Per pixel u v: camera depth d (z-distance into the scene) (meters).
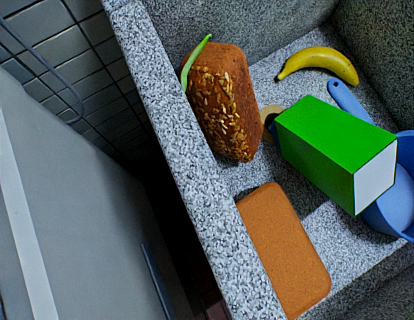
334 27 0.535
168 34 0.336
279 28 0.464
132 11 0.262
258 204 0.391
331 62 0.484
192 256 1.020
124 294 0.337
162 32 0.328
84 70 0.459
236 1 0.351
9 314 0.189
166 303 0.481
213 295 0.986
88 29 0.398
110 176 0.495
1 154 0.221
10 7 0.319
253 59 0.508
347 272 0.432
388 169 0.334
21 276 0.195
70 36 0.392
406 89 0.437
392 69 0.447
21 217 0.210
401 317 0.330
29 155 0.250
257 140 0.426
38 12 0.340
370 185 0.331
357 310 0.403
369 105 0.497
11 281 0.194
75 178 0.339
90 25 0.394
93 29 0.402
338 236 0.446
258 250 0.374
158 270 0.523
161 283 0.505
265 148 0.485
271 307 0.198
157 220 0.770
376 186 0.339
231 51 0.336
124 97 0.584
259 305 0.198
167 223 0.929
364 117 0.405
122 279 0.350
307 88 0.509
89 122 0.588
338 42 0.529
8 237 0.201
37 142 0.275
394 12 0.404
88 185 0.372
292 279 0.359
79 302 0.230
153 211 0.768
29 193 0.226
